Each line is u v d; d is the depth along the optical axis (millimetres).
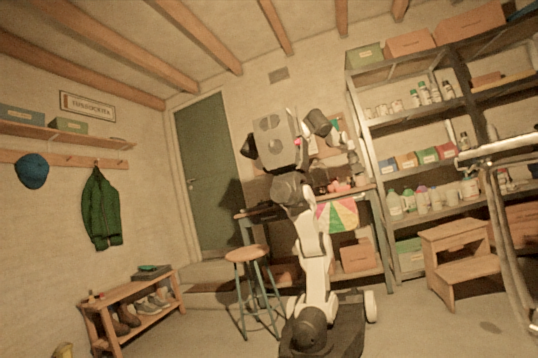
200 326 1681
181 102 2764
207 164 2690
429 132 1900
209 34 1818
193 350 1333
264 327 1514
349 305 1257
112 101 2103
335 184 1761
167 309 1786
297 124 1211
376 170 1648
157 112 2775
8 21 1242
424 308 1186
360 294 1277
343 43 2138
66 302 1283
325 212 1591
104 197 1726
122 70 1996
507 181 1471
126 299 1742
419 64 1740
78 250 1476
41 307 1160
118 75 2047
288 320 1264
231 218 2592
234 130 2524
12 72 1299
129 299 1770
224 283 2178
